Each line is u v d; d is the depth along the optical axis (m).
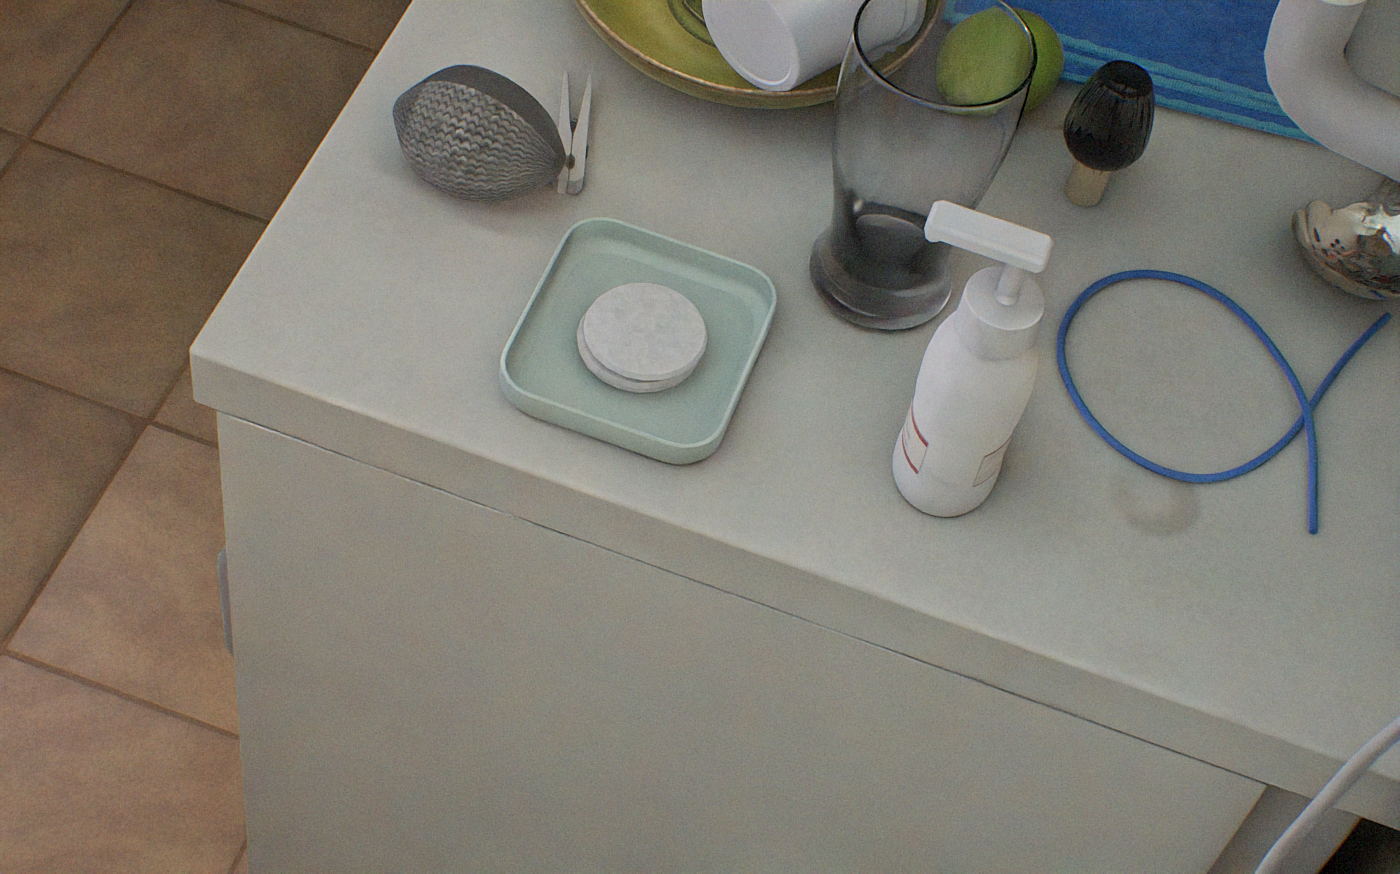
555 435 1.015
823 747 1.098
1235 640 0.998
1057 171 1.157
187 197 2.208
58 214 2.173
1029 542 1.015
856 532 1.006
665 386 1.031
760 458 1.023
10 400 2.038
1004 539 1.014
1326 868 1.243
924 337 1.079
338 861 1.375
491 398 1.023
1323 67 0.922
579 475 1.004
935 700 1.036
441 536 1.065
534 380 1.030
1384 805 0.985
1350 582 1.026
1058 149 1.167
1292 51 0.918
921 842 1.135
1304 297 1.128
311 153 2.264
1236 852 1.125
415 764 1.247
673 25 1.161
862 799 1.122
